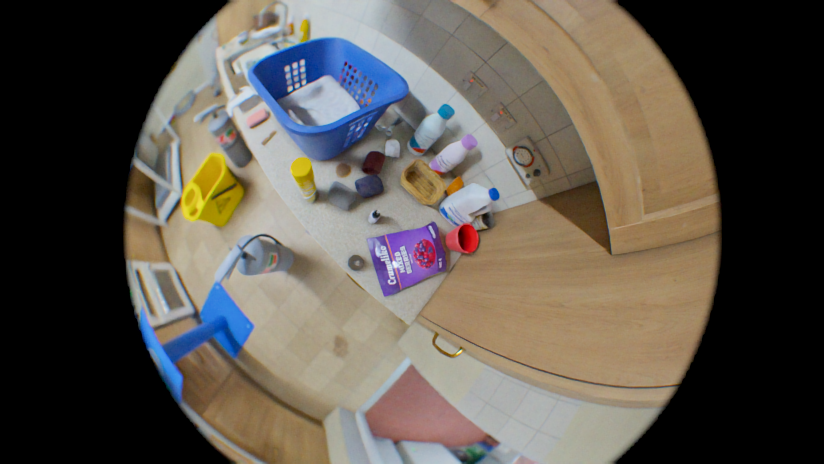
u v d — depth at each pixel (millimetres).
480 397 537
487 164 617
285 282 1030
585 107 110
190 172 504
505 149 521
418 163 619
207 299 562
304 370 917
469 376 686
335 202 473
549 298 271
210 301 579
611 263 190
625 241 159
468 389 617
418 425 1211
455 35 289
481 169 652
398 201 609
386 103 373
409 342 1264
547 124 360
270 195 1050
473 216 623
